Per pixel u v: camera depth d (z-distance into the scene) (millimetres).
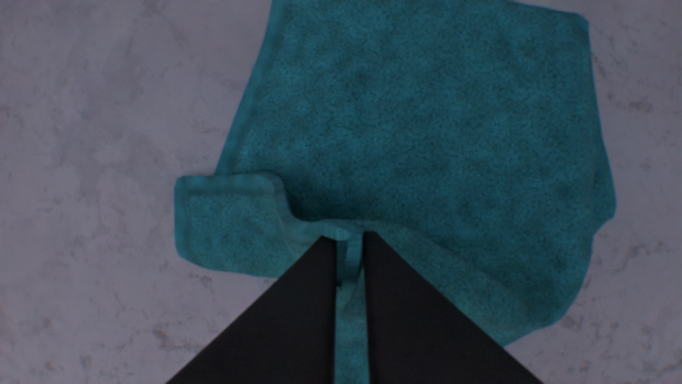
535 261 174
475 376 77
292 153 194
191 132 215
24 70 226
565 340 202
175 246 222
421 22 175
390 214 187
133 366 233
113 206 225
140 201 223
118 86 219
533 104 167
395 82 180
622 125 189
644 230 192
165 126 217
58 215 231
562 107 162
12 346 247
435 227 187
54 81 224
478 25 172
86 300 233
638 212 192
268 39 201
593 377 201
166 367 230
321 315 96
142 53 215
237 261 203
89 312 234
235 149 208
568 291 162
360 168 185
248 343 87
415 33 176
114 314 232
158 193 221
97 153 224
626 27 184
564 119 162
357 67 185
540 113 166
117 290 230
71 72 222
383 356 84
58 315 238
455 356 82
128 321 231
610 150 191
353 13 182
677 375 195
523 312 152
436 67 175
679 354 194
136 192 222
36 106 227
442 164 181
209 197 208
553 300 161
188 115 215
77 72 221
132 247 226
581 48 164
